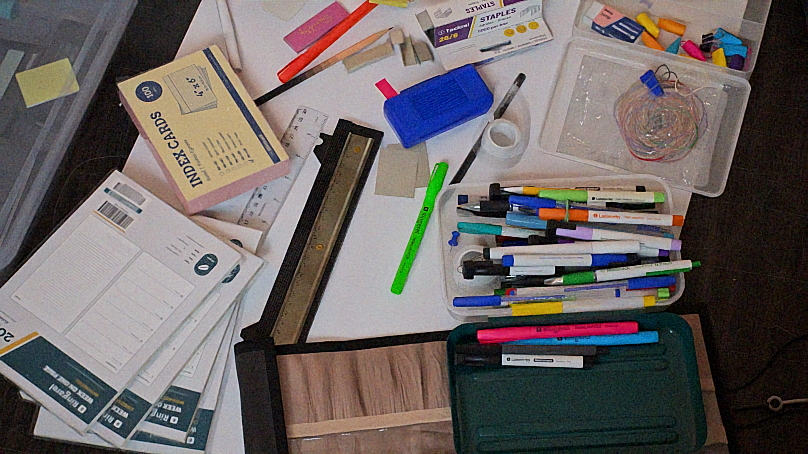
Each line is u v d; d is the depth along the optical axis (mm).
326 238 1672
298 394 1595
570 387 1604
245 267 1637
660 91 1725
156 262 1630
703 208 1706
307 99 1754
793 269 1677
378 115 1746
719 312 1655
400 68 1771
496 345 1598
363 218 1692
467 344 1596
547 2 1810
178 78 1730
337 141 1720
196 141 1689
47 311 1606
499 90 1760
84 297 1613
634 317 1615
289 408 1593
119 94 1736
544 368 1609
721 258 1681
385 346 1624
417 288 1658
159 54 1783
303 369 1602
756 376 1622
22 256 1676
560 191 1659
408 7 1806
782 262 1680
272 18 1798
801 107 1761
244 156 1680
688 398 1598
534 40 1778
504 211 1673
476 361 1603
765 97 1766
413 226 1688
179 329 1607
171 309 1607
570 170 1719
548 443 1576
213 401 1593
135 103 1712
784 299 1662
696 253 1683
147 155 1722
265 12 1801
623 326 1610
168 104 1712
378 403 1599
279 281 1649
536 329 1606
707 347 1637
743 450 1591
